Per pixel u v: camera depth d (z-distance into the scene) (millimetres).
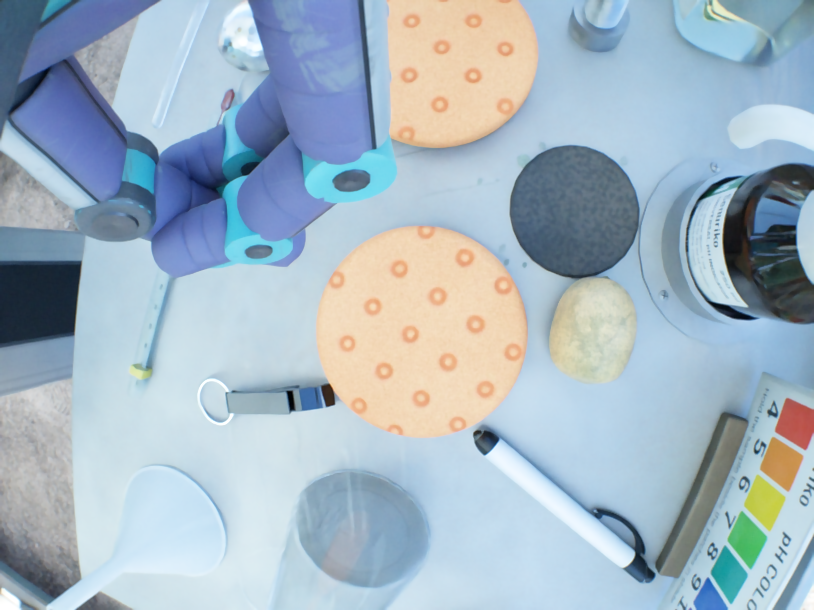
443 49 226
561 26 238
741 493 210
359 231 266
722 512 222
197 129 277
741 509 205
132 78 283
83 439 312
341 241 268
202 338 287
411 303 238
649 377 246
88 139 69
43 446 1285
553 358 227
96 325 301
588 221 243
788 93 216
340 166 75
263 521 290
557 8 237
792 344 228
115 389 302
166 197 94
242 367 283
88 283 300
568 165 242
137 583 317
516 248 253
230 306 282
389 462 273
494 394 235
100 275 297
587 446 254
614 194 239
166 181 94
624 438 250
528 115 246
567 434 255
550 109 243
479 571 270
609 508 254
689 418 243
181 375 291
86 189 76
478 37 222
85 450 313
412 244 236
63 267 711
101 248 296
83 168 72
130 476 306
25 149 61
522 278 253
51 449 1278
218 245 95
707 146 230
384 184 82
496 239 254
